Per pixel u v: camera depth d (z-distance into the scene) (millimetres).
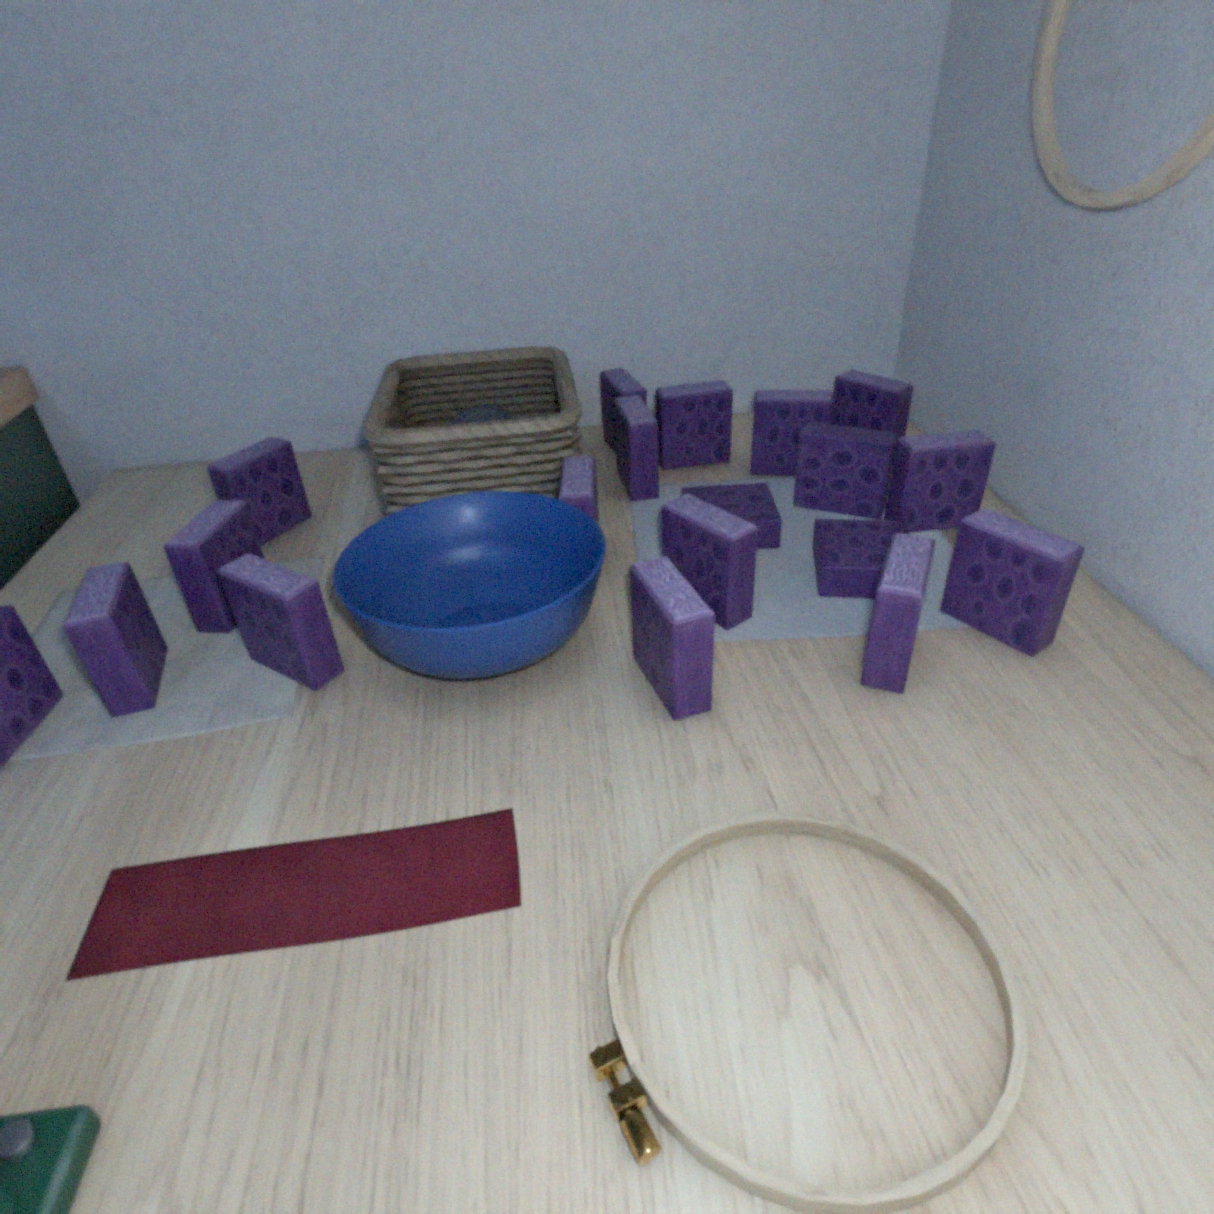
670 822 407
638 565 476
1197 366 473
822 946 347
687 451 745
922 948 344
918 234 782
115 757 467
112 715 493
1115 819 395
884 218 777
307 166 699
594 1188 277
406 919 367
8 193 685
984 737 445
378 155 700
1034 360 624
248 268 738
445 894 377
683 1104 297
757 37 684
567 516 551
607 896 373
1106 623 525
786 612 552
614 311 797
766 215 764
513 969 345
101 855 407
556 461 628
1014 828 393
